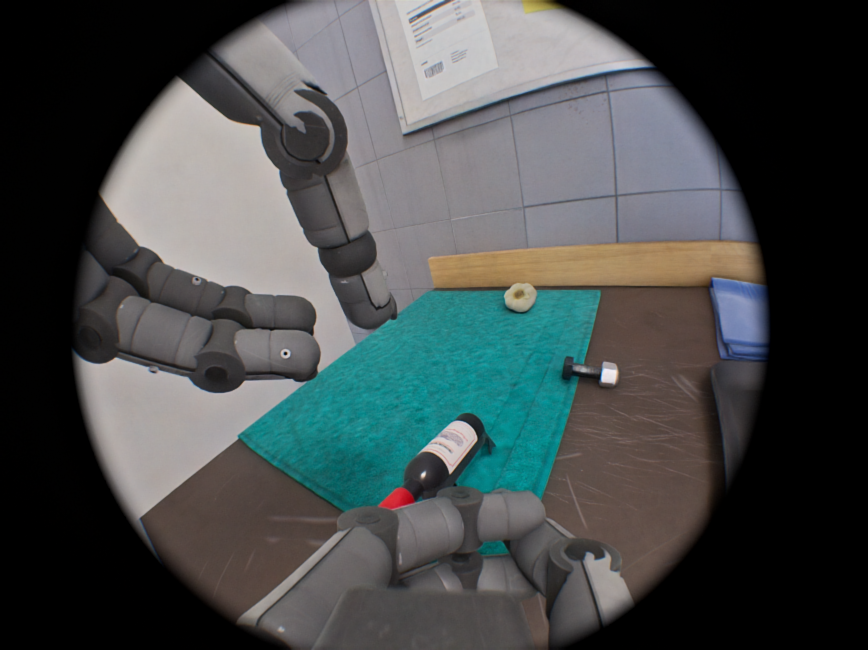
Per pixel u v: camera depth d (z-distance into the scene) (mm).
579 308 444
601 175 441
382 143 620
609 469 217
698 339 316
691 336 324
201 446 654
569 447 246
